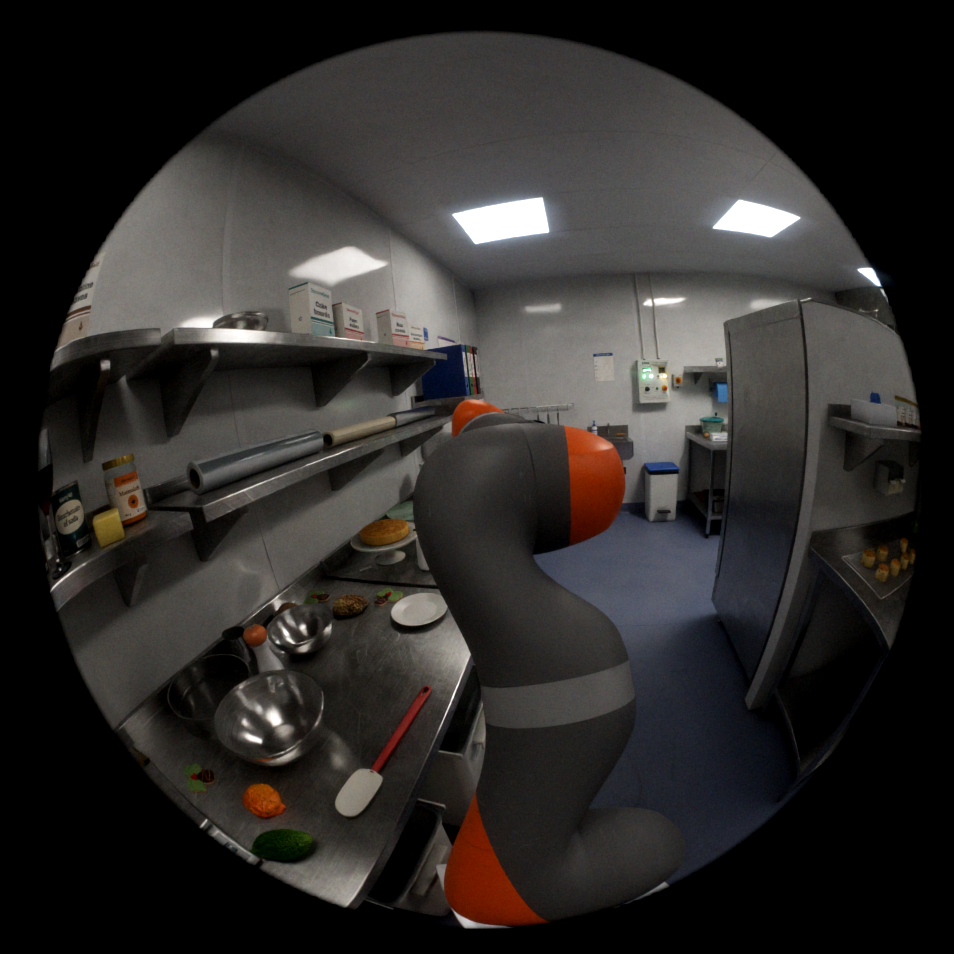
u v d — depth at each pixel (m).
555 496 0.305
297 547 1.169
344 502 1.462
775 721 1.041
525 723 0.226
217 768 0.427
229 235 0.791
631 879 0.132
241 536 0.931
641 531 3.352
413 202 1.598
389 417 1.514
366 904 0.490
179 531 0.494
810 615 0.940
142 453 0.618
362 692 0.700
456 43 0.424
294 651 0.771
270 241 0.974
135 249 0.462
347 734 0.581
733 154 0.867
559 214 1.891
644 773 1.072
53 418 0.315
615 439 3.603
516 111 0.889
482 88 0.734
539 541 0.321
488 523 0.294
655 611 2.136
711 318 3.071
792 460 1.058
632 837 0.181
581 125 0.963
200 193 0.612
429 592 1.113
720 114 0.551
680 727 1.248
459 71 0.618
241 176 0.748
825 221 0.985
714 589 1.909
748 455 1.459
